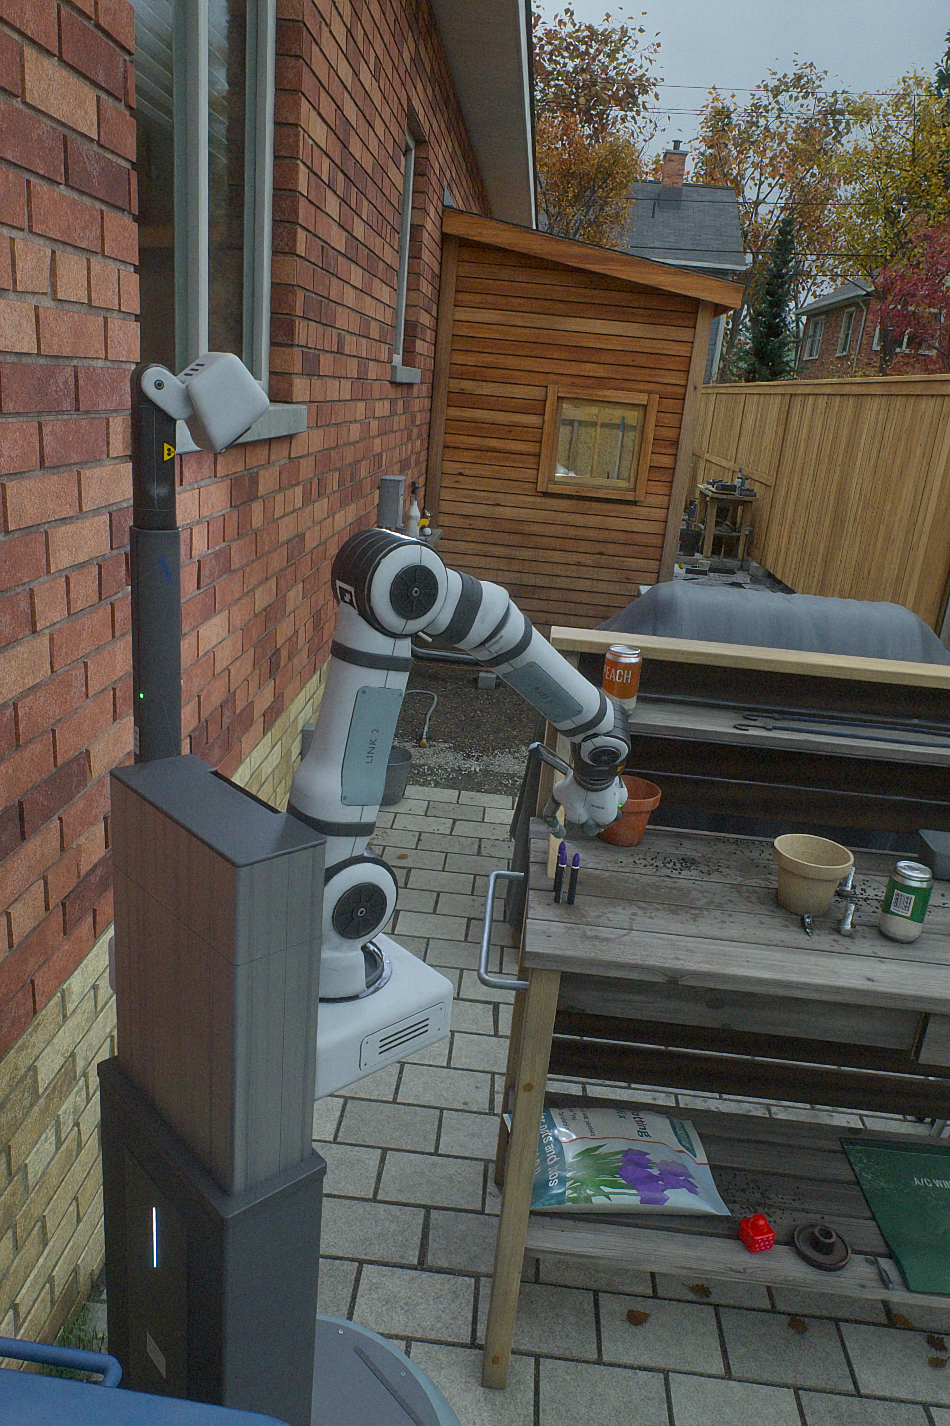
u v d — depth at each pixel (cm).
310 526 321.2
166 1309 113.0
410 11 404.1
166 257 297.4
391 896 113.4
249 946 92.3
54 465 144.9
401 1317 194.4
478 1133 243.9
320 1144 235.5
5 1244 155.8
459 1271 205.9
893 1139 214.8
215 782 105.0
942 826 199.6
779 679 192.3
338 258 318.9
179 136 208.5
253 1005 94.6
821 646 281.4
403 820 412.2
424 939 326.2
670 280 584.5
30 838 151.0
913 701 192.1
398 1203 221.4
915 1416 184.9
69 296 144.3
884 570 754.2
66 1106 173.4
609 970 152.0
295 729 326.9
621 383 616.0
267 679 283.2
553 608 662.1
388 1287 200.6
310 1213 106.7
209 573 220.8
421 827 406.4
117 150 155.2
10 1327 160.6
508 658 116.6
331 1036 106.8
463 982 304.6
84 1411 78.0
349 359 353.2
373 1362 156.7
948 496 647.1
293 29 251.6
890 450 768.8
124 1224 119.4
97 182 149.3
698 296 586.3
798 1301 206.4
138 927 106.6
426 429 616.7
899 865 164.4
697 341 604.2
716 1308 203.4
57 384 143.4
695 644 191.0
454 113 592.8
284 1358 110.9
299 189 263.4
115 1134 116.9
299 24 251.9
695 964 152.4
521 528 647.1
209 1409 79.5
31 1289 167.1
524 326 610.4
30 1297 167.4
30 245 132.3
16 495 135.2
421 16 433.7
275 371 277.4
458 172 646.5
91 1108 185.2
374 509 444.3
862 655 280.3
